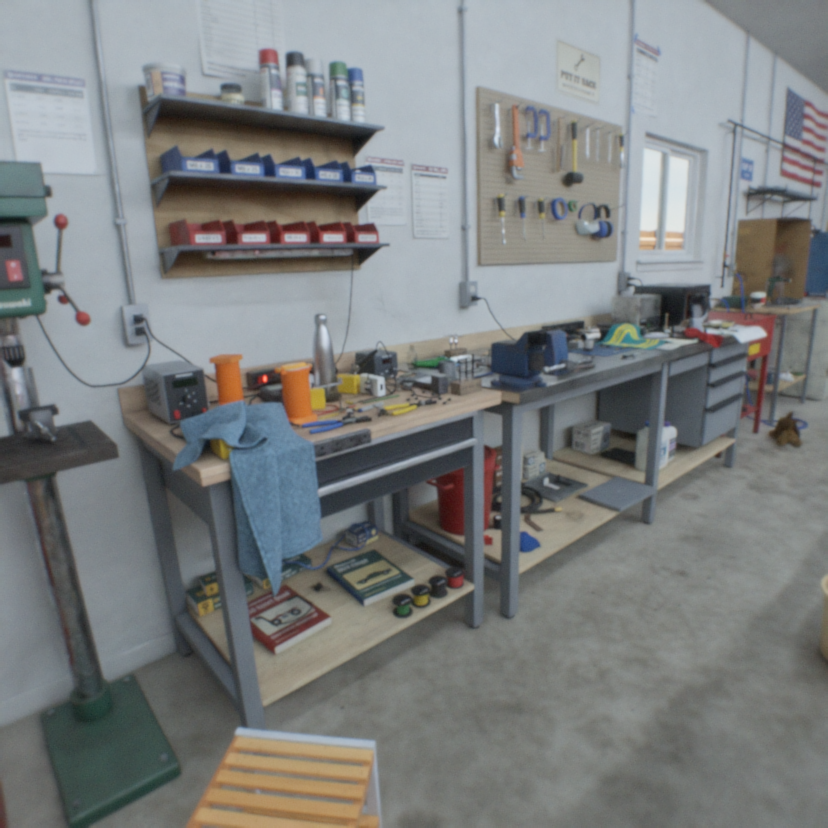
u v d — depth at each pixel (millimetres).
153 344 1713
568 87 2810
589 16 2829
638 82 3230
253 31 1731
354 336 2211
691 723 1549
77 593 1504
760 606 2063
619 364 2181
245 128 1764
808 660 1764
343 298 2146
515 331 2834
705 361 2853
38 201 1054
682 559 2422
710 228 4237
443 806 1337
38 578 1604
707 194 4105
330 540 2313
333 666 1582
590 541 2616
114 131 1532
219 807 1343
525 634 1976
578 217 2973
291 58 1683
